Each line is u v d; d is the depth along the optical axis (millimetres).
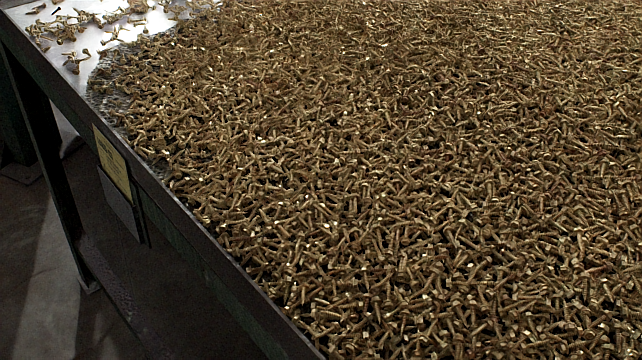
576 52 887
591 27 1021
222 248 642
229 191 753
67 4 1209
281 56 999
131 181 806
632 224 641
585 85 825
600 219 662
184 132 851
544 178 696
